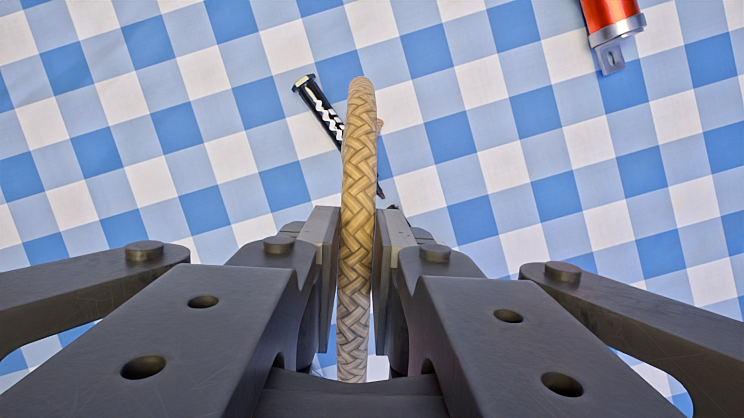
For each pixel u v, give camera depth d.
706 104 0.343
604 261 0.358
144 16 0.344
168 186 0.358
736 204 0.351
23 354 0.377
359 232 0.096
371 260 0.101
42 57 0.349
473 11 0.338
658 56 0.339
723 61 0.339
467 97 0.346
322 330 0.074
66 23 0.345
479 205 0.355
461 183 0.353
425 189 0.354
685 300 0.360
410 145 0.351
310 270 0.057
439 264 0.060
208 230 0.361
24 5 0.344
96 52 0.347
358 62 0.344
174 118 0.352
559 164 0.350
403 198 0.355
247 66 0.346
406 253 0.065
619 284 0.057
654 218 0.353
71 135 0.355
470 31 0.340
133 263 0.053
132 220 0.362
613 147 0.348
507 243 0.358
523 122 0.347
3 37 0.347
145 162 0.356
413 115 0.348
